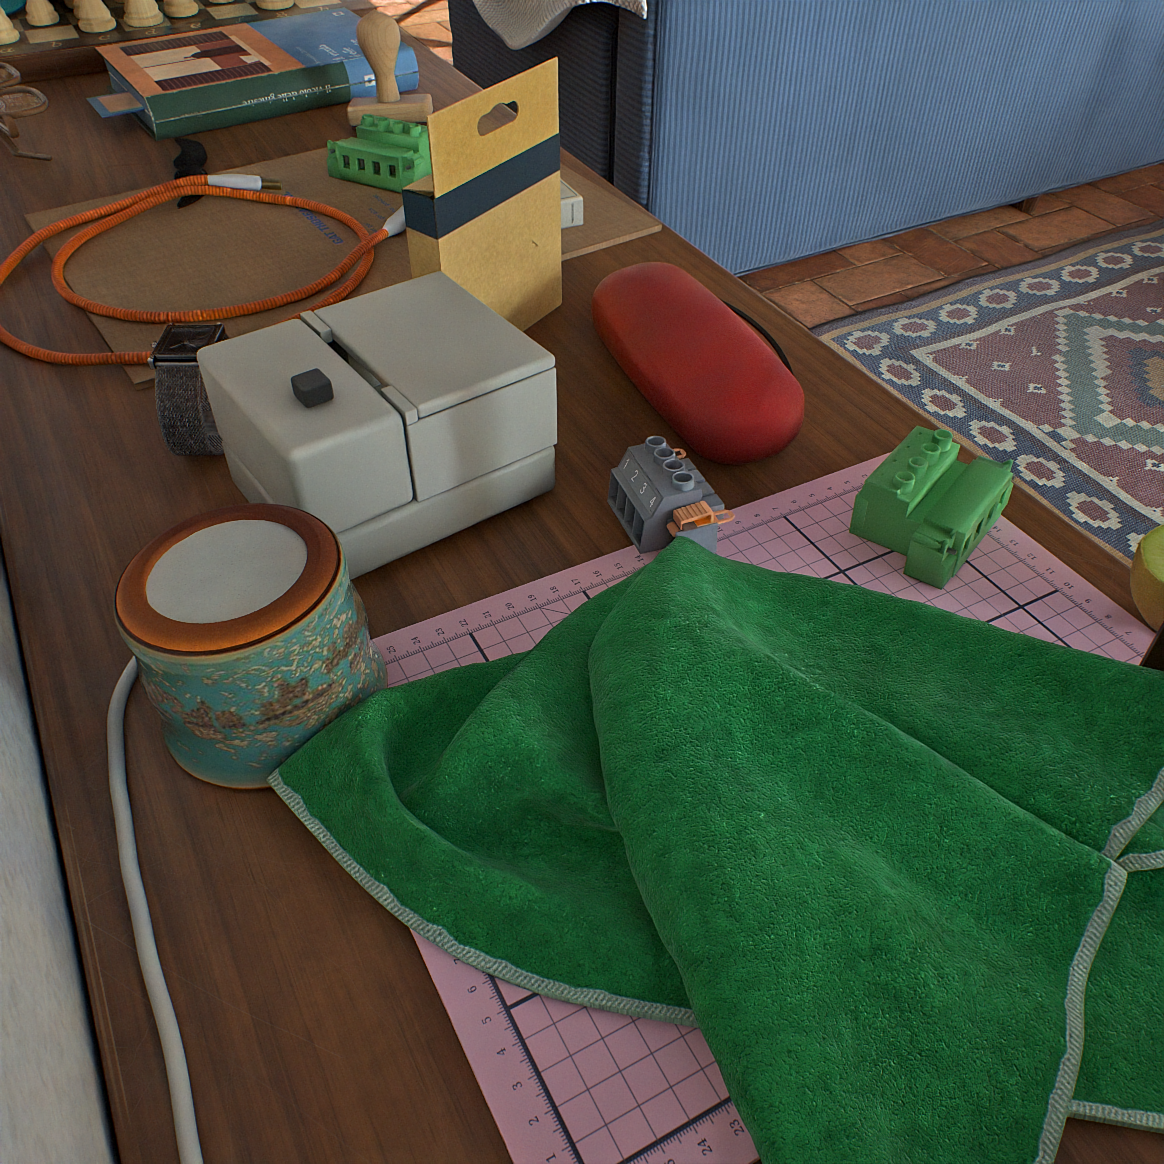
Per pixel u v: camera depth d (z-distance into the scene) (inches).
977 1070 10.84
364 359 16.39
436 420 15.71
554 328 22.76
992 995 11.30
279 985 11.92
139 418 20.19
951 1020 11.00
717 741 12.82
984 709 13.66
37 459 19.21
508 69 89.07
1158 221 98.77
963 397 76.83
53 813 14.19
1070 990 11.62
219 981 11.96
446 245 19.35
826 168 82.21
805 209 83.79
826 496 18.28
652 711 13.05
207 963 12.11
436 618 16.05
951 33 79.72
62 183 28.27
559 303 23.45
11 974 9.61
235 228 25.90
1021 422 74.50
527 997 11.69
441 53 135.69
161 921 12.50
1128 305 86.96
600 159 80.28
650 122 73.01
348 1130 10.80
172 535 13.65
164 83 30.45
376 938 12.34
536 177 20.87
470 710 14.33
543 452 17.58
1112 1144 10.74
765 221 82.53
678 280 21.13
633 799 12.33
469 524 17.44
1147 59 92.00
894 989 11.08
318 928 12.43
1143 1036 11.43
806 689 13.15
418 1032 11.54
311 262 24.59
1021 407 75.89
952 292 88.51
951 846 12.30
